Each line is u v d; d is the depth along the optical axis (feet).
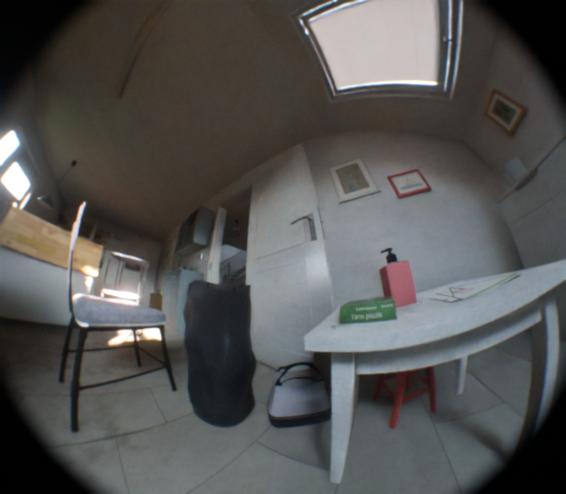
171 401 0.918
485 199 1.207
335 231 3.274
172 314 4.430
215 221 6.649
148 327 1.290
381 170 3.006
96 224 6.852
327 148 4.282
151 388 0.991
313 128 4.512
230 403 0.941
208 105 3.205
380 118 2.894
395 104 2.171
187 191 7.267
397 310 0.823
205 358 1.093
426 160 2.295
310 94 3.155
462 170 1.633
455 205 1.735
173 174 5.829
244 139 4.858
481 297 0.300
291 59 2.046
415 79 1.231
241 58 1.923
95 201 5.276
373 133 3.424
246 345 1.443
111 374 0.750
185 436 0.454
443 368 0.912
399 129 2.843
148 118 2.777
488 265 1.041
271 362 2.581
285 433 0.746
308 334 0.695
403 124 2.595
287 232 3.329
